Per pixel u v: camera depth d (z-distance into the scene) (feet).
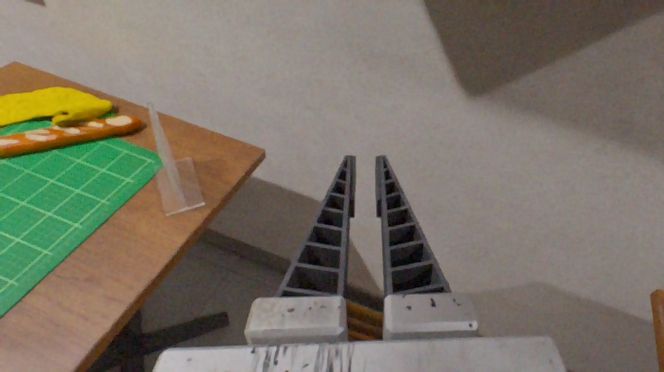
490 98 1.978
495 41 1.770
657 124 1.788
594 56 1.674
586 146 1.986
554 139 2.020
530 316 3.257
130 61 2.703
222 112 2.754
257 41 2.218
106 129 2.325
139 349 3.404
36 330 1.633
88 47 2.748
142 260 1.893
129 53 2.649
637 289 2.596
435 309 0.354
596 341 3.187
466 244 2.872
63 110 2.243
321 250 0.430
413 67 2.002
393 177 0.550
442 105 2.103
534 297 3.050
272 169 3.030
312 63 2.197
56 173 2.150
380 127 2.360
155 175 2.237
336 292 0.416
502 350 0.308
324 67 2.188
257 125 2.726
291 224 3.518
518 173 2.252
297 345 0.304
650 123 1.795
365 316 4.022
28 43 2.949
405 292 0.379
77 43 2.758
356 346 0.305
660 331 2.029
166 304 3.903
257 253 4.136
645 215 2.160
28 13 2.709
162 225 2.032
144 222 2.030
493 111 2.025
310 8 1.964
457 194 2.540
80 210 2.019
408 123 2.266
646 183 2.019
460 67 1.915
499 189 2.387
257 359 0.292
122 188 2.141
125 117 2.402
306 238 0.437
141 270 1.860
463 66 1.906
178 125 2.522
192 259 4.253
